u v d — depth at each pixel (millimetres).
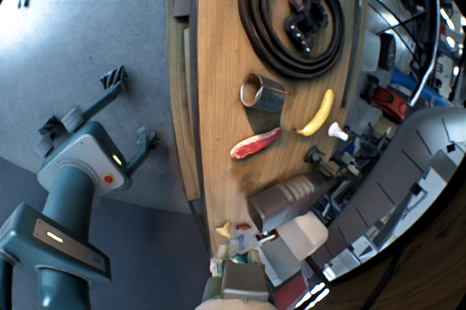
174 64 665
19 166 496
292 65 289
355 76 426
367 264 471
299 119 418
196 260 1153
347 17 268
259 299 79
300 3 218
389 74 2039
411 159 338
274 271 1363
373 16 1030
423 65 359
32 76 360
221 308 73
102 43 529
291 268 1546
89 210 385
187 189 1170
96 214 870
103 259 279
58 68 454
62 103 567
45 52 350
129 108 809
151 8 539
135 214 1140
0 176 302
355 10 255
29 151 529
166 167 1161
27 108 419
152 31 622
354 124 2222
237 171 427
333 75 377
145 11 536
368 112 2308
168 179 1232
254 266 110
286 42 268
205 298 92
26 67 302
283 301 1177
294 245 692
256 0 183
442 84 3570
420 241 216
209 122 309
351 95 477
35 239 118
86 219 346
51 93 495
